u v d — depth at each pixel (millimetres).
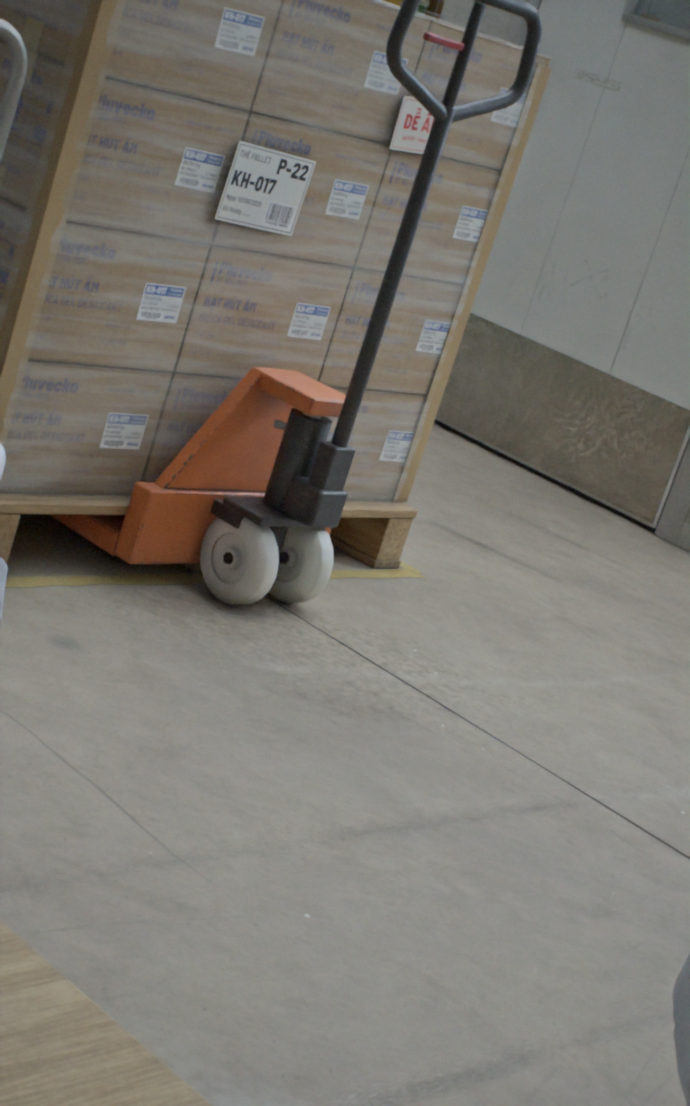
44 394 3458
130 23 3257
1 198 3370
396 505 4285
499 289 5826
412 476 4312
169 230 3509
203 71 3413
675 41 5426
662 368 5457
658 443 5466
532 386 5747
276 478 3713
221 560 3734
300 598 3810
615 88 5556
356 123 3737
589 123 5613
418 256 4028
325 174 3734
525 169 5762
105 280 3450
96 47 3221
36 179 3300
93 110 3270
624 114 5536
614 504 5562
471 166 4029
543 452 5722
